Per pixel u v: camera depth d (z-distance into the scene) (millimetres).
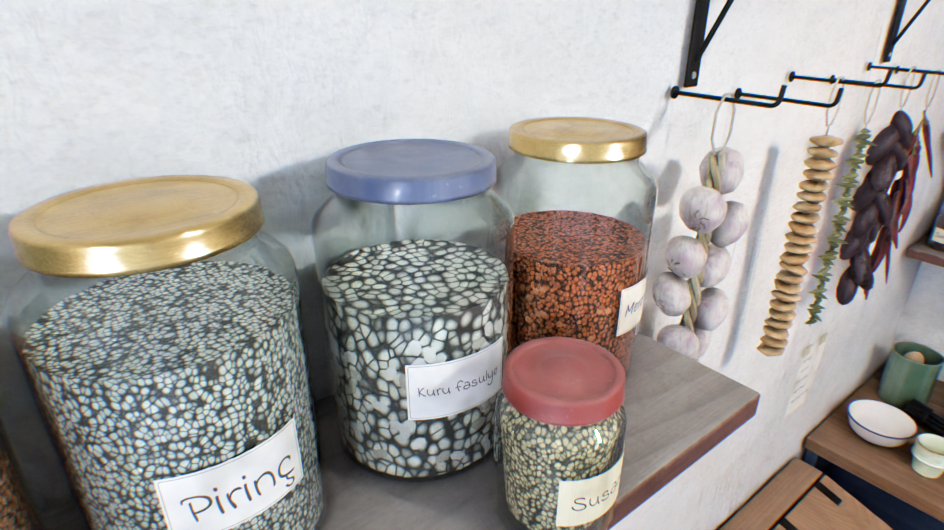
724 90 703
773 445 1334
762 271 956
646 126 630
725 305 679
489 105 486
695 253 616
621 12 547
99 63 310
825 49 835
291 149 393
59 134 309
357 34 394
